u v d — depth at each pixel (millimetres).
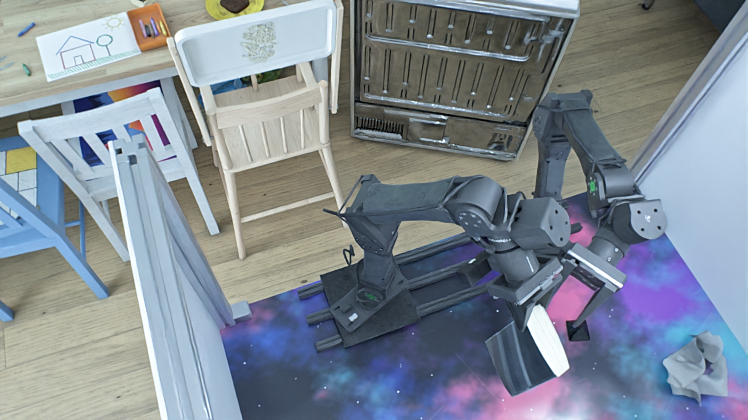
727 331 1432
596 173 1039
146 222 750
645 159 1487
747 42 1142
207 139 1773
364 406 1315
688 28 3160
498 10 1967
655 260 1520
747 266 1325
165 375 649
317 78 2323
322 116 1881
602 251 1005
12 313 2248
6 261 2360
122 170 776
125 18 2028
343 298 1400
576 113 1149
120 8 2051
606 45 3074
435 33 2083
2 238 1915
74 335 2224
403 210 912
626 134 2791
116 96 2216
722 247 1380
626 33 3123
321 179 2605
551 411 1324
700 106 1316
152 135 1846
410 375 1352
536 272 923
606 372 1372
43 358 2177
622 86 2938
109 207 2498
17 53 1933
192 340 694
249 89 2137
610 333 1419
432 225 2512
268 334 1387
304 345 1378
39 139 1667
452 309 1434
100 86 1999
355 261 2417
